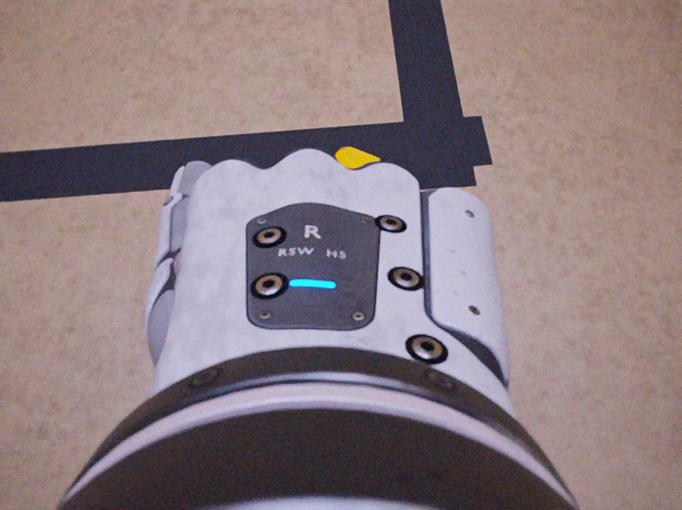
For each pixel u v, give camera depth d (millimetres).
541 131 280
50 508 209
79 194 274
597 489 204
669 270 243
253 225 115
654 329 231
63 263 257
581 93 291
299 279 99
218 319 92
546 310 237
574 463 208
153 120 294
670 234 251
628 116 282
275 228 113
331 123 288
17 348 238
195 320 92
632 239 250
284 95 298
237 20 327
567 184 265
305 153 139
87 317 244
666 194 260
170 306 109
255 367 51
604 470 207
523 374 225
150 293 120
